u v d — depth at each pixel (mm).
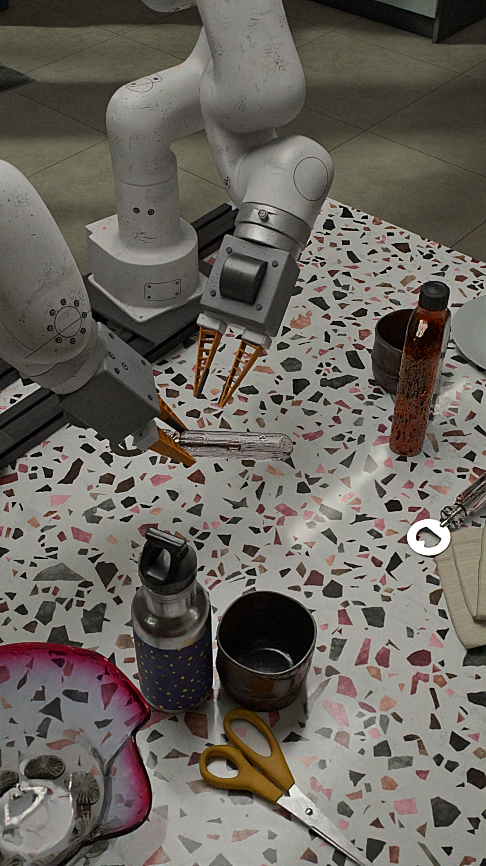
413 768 864
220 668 887
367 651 952
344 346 1295
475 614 953
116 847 812
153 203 1185
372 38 3803
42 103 3380
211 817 831
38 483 1112
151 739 883
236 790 848
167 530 1062
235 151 1007
